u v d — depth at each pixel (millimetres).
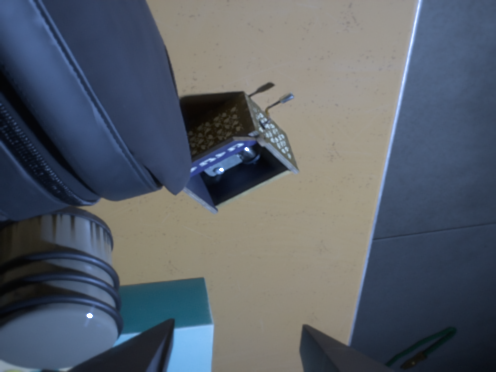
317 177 534
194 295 595
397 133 1602
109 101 278
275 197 544
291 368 769
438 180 1757
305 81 459
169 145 312
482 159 1723
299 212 563
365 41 442
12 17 236
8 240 493
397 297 2162
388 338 2358
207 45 425
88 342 475
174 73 437
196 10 405
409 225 1883
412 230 1903
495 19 1397
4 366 571
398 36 444
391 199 1784
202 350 605
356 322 2238
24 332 454
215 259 592
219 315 661
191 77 441
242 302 650
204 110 464
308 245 599
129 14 292
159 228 549
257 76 449
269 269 617
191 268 596
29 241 485
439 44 1422
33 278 459
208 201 479
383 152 525
